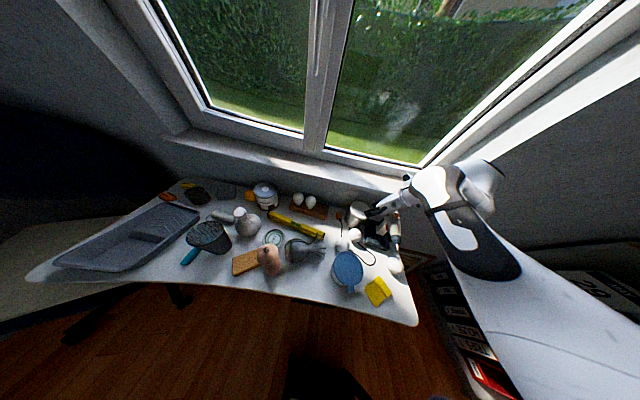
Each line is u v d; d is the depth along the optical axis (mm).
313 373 827
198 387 861
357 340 1040
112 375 876
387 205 527
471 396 996
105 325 963
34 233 785
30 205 855
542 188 578
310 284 536
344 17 387
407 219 826
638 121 435
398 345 1073
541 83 454
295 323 1029
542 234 761
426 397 983
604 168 516
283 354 945
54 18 444
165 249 543
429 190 323
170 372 880
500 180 357
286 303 1085
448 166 328
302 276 548
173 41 496
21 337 947
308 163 665
